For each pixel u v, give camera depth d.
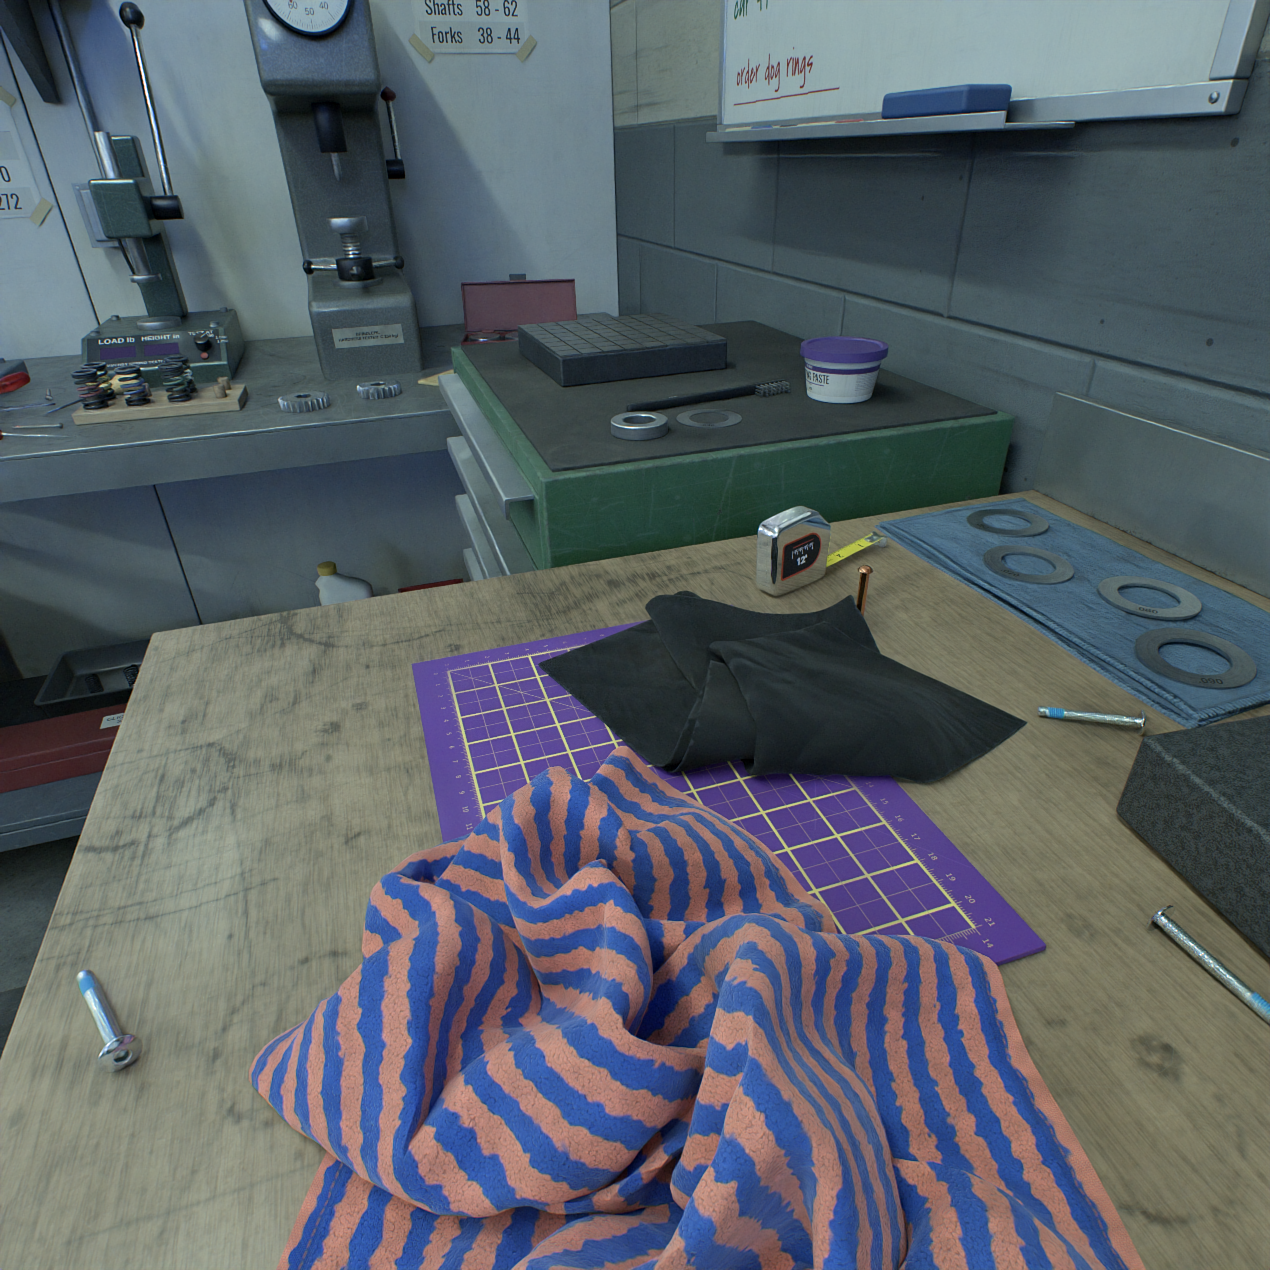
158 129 1.341
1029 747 0.431
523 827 0.303
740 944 0.260
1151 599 0.559
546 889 0.299
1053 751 0.427
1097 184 0.665
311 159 1.376
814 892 0.346
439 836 0.384
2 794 1.441
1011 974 0.314
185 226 1.567
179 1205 0.251
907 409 0.783
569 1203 0.231
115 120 1.460
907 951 0.286
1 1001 1.323
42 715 1.646
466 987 0.271
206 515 1.833
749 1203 0.193
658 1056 0.228
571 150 1.713
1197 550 0.605
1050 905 0.341
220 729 0.461
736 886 0.337
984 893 0.343
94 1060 0.292
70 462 1.065
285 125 1.340
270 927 0.341
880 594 0.581
